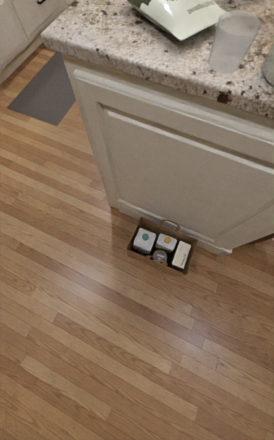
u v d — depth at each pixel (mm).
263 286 1089
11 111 1563
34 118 1535
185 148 504
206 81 355
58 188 1315
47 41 418
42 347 995
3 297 1079
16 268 1133
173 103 418
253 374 949
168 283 1098
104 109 522
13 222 1233
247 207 608
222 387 932
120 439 870
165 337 1006
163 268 1007
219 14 384
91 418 896
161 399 918
